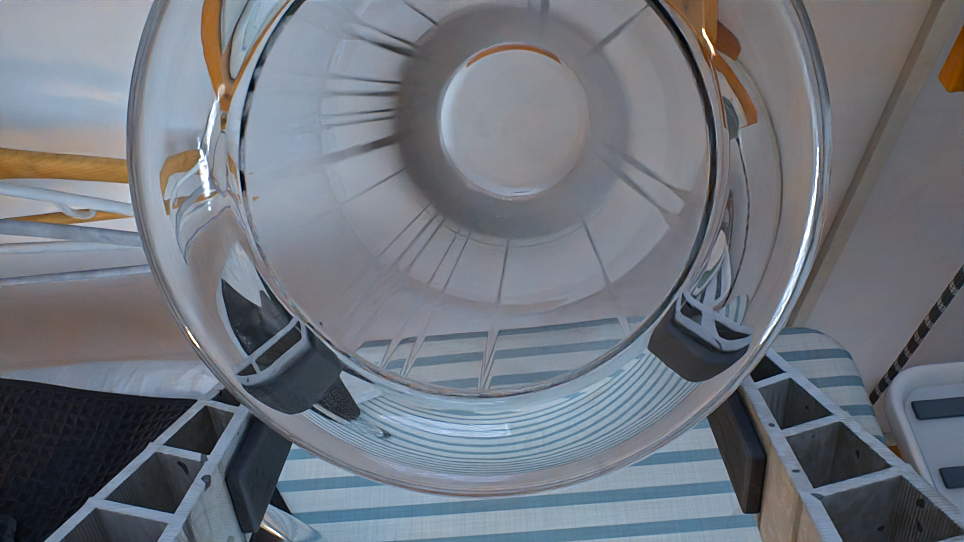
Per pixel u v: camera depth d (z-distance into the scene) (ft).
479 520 1.489
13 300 2.478
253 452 0.279
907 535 0.232
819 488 0.227
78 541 0.237
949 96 1.956
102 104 1.835
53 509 1.544
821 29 1.765
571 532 1.461
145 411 1.669
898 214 2.350
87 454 1.619
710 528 1.446
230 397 0.316
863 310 2.809
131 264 2.355
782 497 0.242
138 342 2.728
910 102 1.906
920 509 0.224
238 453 0.278
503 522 1.483
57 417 1.668
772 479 0.252
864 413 1.569
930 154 2.133
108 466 1.595
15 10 1.610
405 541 1.473
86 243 1.715
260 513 0.282
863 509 0.233
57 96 1.806
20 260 2.309
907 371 1.632
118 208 1.607
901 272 2.615
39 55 1.708
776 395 0.288
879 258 2.539
